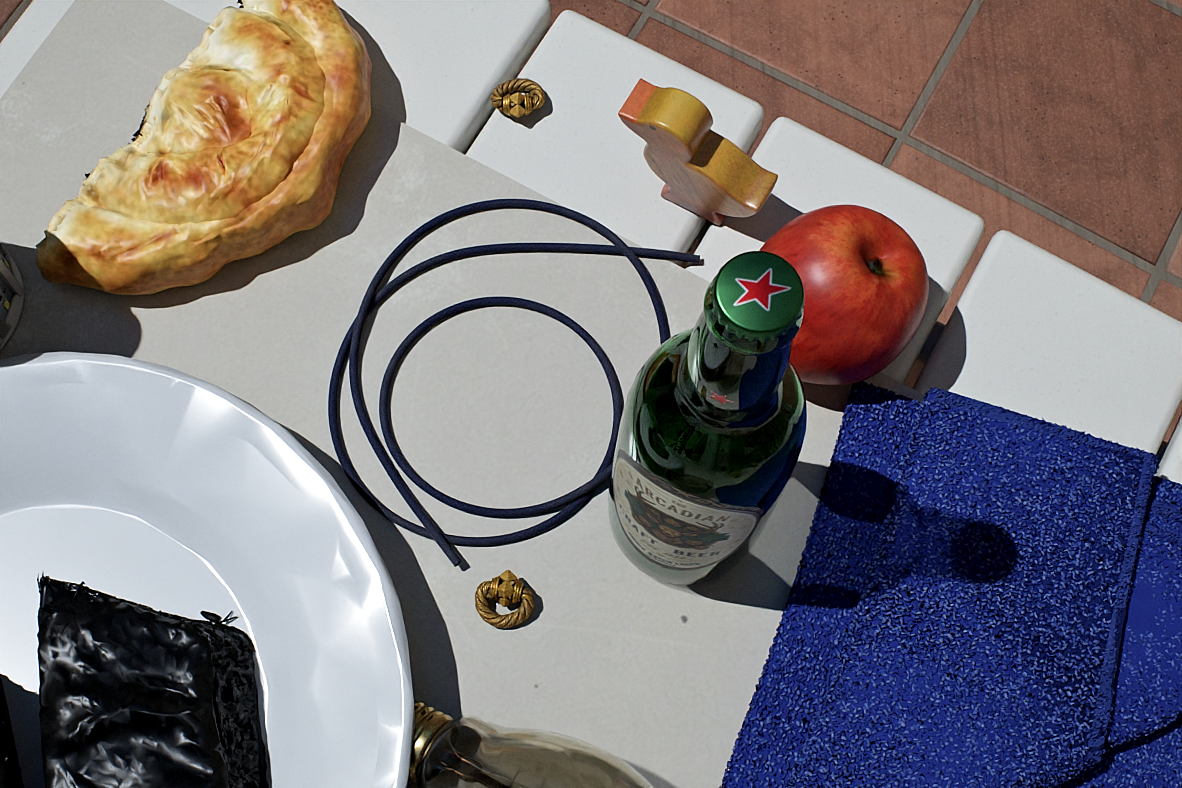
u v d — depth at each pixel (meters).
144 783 0.587
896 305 0.630
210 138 0.676
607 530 0.662
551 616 0.651
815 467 0.670
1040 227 1.497
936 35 1.556
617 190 0.709
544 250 0.696
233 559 0.641
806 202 0.709
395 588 0.654
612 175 0.712
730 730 0.638
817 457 0.671
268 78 0.682
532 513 0.660
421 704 0.621
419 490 0.666
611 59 0.729
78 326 0.686
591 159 0.714
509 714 0.639
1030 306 0.695
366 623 0.622
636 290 0.693
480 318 0.689
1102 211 1.502
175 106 0.679
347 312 0.689
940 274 0.699
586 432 0.674
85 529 0.651
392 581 0.655
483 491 0.666
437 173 0.709
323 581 0.630
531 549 0.659
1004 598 0.633
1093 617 0.632
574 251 0.696
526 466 0.669
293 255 0.697
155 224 0.669
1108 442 0.655
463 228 0.701
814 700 0.628
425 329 0.685
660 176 0.691
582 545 0.660
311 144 0.678
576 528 0.662
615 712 0.640
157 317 0.688
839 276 0.624
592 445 0.672
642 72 0.727
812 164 0.714
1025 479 0.649
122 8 0.733
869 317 0.626
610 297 0.692
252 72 0.684
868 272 0.629
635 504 0.578
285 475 0.639
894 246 0.643
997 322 0.693
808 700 0.628
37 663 0.634
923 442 0.654
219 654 0.619
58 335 0.685
